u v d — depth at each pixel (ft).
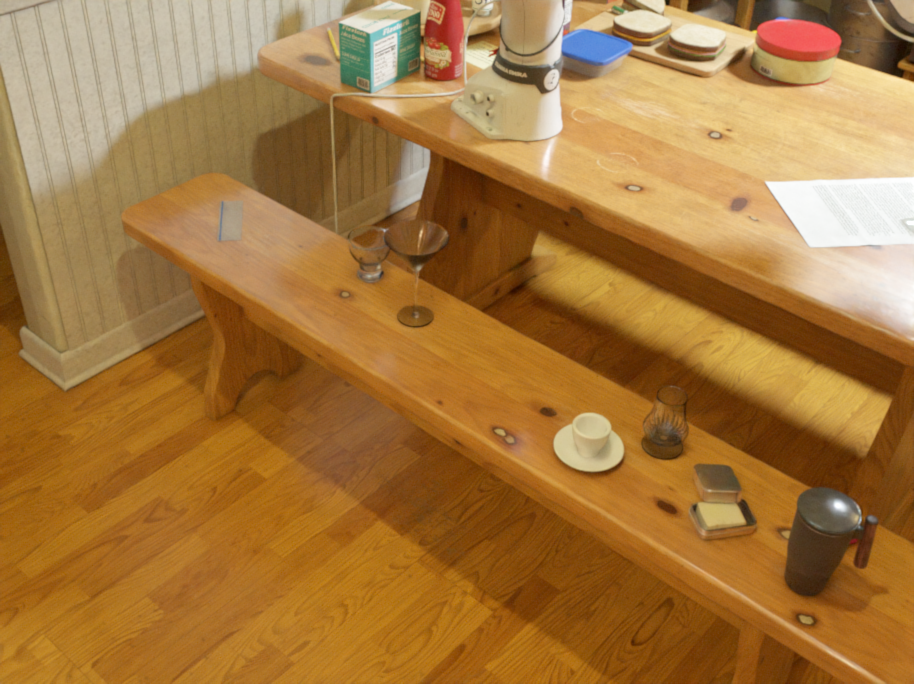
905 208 6.018
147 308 8.643
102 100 7.495
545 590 6.921
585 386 6.246
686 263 5.714
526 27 6.125
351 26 6.783
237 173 8.761
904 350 5.082
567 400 6.143
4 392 8.264
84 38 7.173
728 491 5.401
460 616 6.738
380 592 6.867
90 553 7.043
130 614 6.672
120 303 8.414
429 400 6.106
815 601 5.062
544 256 9.675
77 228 7.789
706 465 5.662
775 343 9.056
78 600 6.744
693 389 8.549
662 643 6.626
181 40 7.777
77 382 8.338
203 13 7.823
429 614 6.743
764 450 8.018
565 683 6.379
